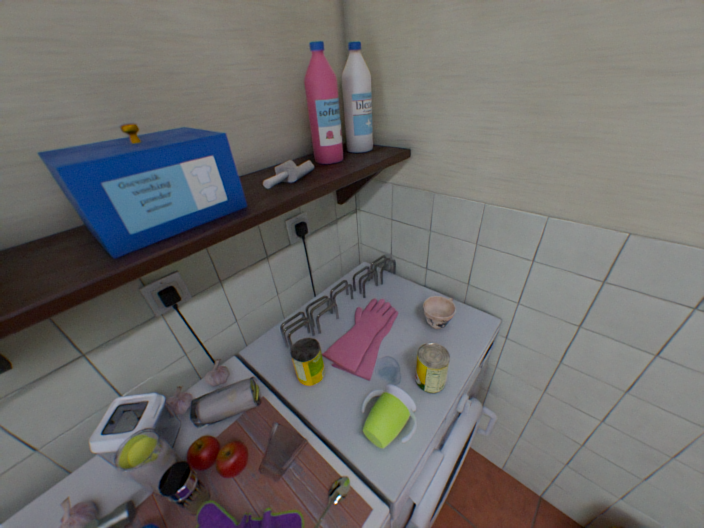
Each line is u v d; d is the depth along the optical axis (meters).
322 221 1.005
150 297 0.645
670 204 0.555
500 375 1.035
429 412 0.676
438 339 0.851
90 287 0.371
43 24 0.426
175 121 0.589
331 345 0.857
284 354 0.841
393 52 0.763
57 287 0.363
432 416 0.668
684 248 0.567
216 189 0.490
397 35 0.737
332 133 0.713
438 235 0.932
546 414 0.981
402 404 0.623
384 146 0.880
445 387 0.725
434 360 0.677
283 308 1.002
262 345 0.873
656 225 0.582
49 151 0.432
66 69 0.457
